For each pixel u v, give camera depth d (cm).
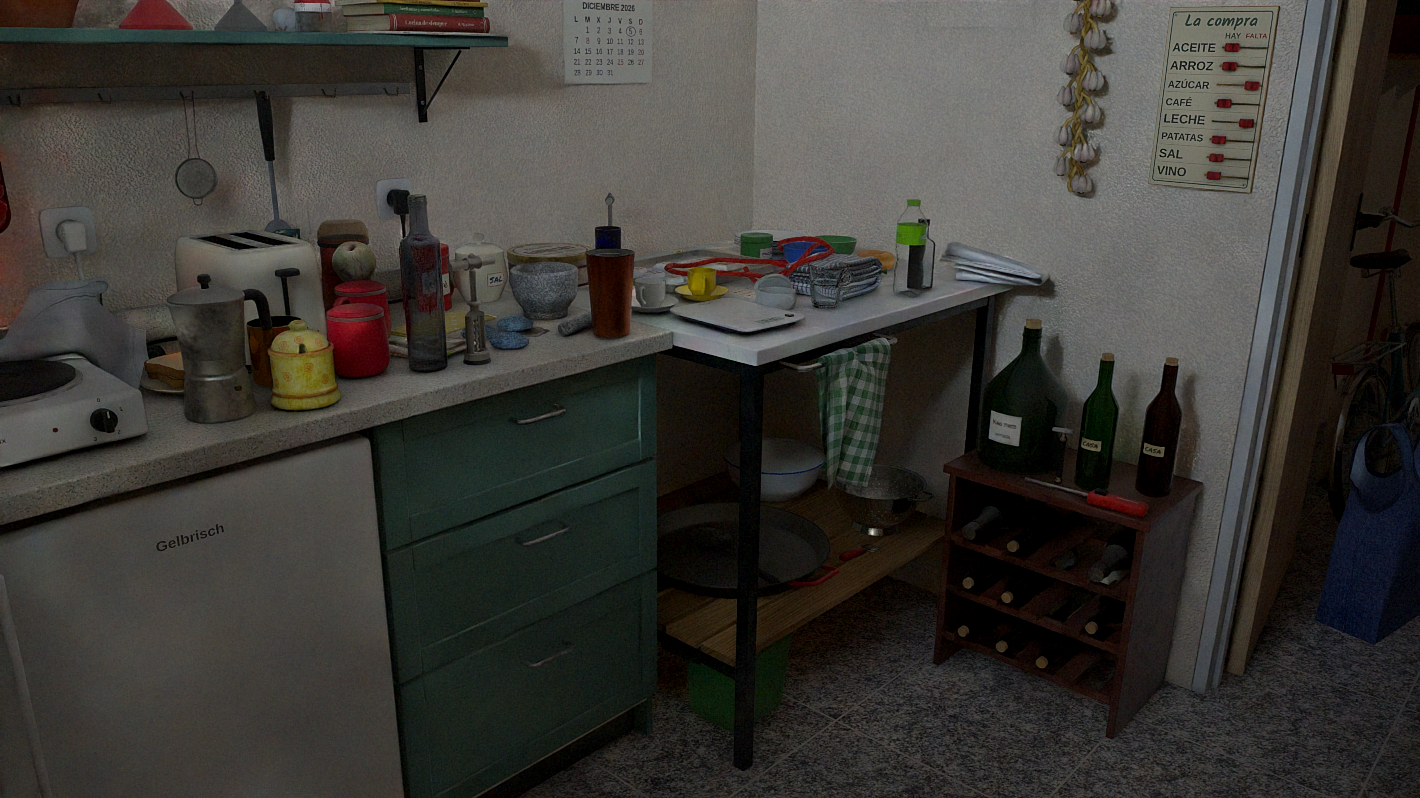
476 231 234.9
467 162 229.3
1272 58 204.5
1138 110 224.1
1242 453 224.8
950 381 270.5
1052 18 232.3
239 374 144.9
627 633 211.8
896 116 264.5
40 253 172.2
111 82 174.5
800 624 224.9
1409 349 410.2
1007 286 247.9
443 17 196.6
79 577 128.6
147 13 164.5
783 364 192.3
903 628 270.1
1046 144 239.7
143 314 183.1
